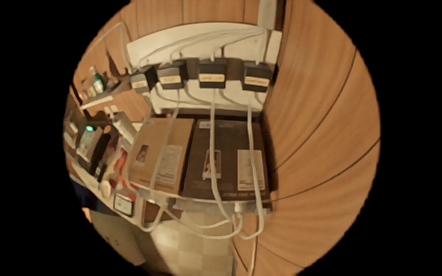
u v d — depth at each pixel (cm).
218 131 42.7
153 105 49.9
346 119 9.2
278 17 20.0
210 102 48.6
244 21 24.0
